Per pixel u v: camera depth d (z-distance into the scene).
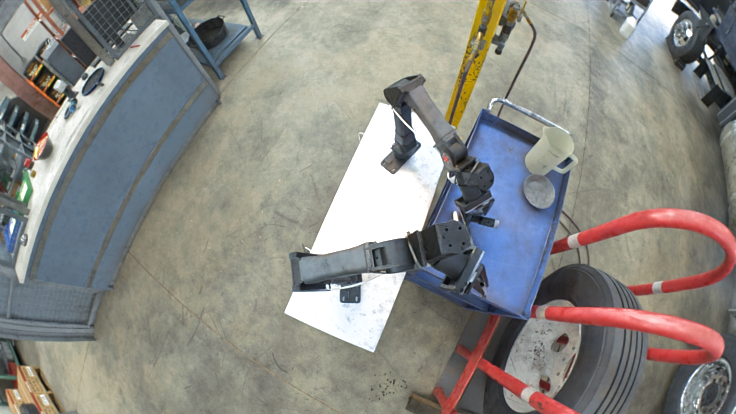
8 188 1.362
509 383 0.862
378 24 2.462
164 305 1.780
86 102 1.159
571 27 2.429
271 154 2.083
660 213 0.530
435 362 1.594
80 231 1.363
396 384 1.567
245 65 2.410
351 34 2.433
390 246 0.506
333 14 2.556
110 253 1.691
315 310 1.000
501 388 1.238
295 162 2.048
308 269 0.581
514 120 2.058
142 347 1.682
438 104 2.130
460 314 1.672
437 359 1.598
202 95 2.008
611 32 2.436
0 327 0.663
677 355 0.528
